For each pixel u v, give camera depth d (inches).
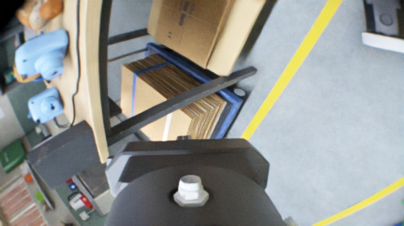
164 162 5.57
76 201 81.55
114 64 77.79
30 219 149.17
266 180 6.88
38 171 16.31
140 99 46.59
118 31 64.28
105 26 13.10
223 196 3.07
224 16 30.13
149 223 2.49
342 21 26.88
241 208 2.90
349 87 33.38
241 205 2.97
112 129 25.55
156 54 49.39
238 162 5.67
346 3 24.18
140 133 95.19
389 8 15.47
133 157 5.80
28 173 88.11
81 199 76.19
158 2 36.50
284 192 59.27
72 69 15.49
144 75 43.27
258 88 46.14
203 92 34.20
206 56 37.19
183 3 32.40
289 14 31.86
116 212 3.11
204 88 34.76
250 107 50.52
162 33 39.96
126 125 26.49
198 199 2.90
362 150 38.01
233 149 6.32
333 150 42.66
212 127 50.73
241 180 3.81
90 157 22.32
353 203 45.74
